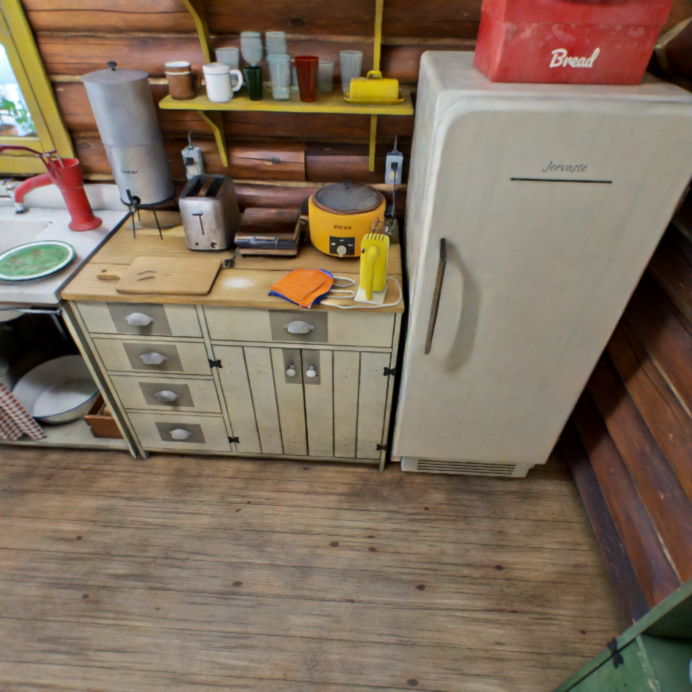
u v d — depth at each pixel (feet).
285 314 4.823
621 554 5.405
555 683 4.745
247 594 5.364
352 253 5.167
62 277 4.942
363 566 5.619
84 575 5.506
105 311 4.931
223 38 5.080
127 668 4.805
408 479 6.541
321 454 6.429
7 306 5.310
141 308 4.877
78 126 5.703
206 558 5.672
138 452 6.773
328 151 5.737
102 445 6.580
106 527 5.959
